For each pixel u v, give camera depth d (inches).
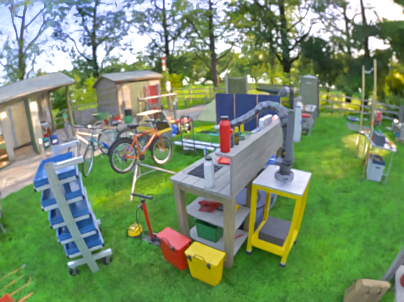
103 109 411.81
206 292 58.66
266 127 76.99
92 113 434.84
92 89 468.25
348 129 243.40
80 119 422.56
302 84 317.24
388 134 220.65
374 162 108.35
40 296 45.77
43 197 53.18
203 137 225.20
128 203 111.99
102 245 65.63
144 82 412.73
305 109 209.39
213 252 61.22
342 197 100.42
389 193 94.03
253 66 500.85
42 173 58.28
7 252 60.54
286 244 60.77
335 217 85.37
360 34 310.19
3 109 176.58
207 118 308.51
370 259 54.52
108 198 117.30
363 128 252.47
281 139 93.79
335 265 59.44
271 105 57.70
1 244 63.83
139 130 202.30
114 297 54.55
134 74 407.05
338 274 53.94
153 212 103.53
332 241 70.75
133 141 113.68
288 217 92.20
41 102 334.38
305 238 75.89
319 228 81.44
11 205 101.45
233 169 52.49
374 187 101.76
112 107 387.27
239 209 74.39
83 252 59.75
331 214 88.26
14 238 72.30
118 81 352.39
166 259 72.54
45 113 343.17
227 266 68.25
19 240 71.37
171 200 113.96
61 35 415.96
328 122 284.47
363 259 56.81
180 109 457.51
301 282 56.59
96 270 64.32
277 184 59.25
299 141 199.50
